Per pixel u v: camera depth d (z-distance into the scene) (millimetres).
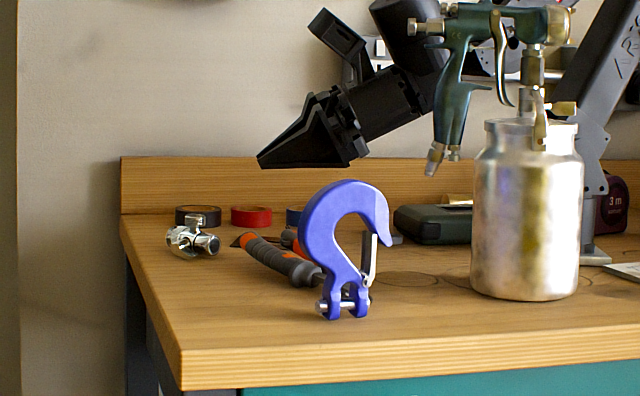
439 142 819
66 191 1152
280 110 1210
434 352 693
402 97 866
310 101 902
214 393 673
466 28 802
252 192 1182
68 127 1141
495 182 795
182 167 1154
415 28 804
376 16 858
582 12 1305
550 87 1309
